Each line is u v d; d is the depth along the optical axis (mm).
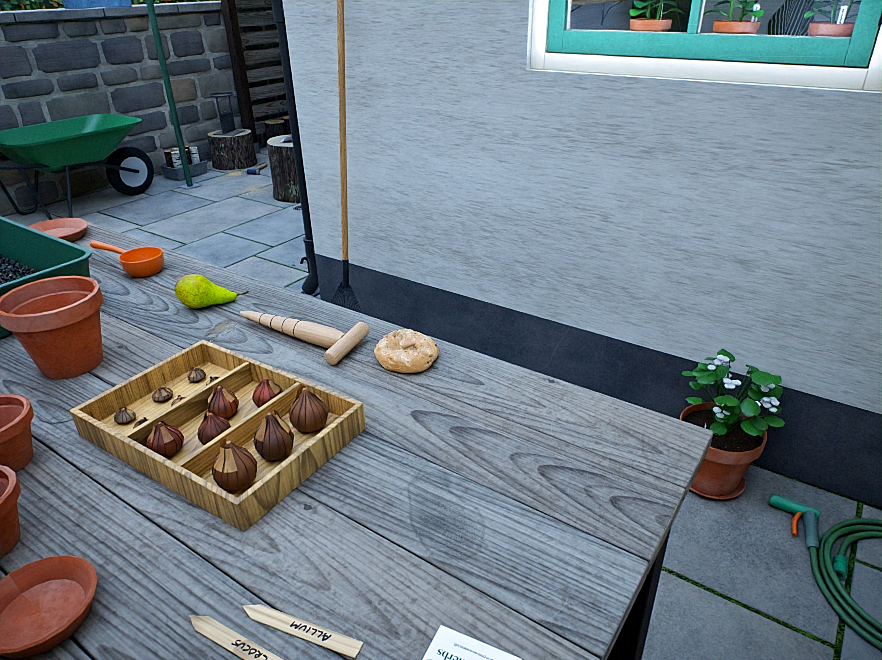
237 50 5150
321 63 2277
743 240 1697
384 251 2492
